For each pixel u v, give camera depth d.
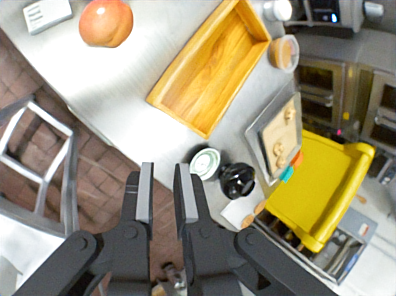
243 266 0.069
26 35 0.155
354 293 1.198
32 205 0.913
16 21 0.133
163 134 0.376
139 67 0.290
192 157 0.451
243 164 0.492
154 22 0.269
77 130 0.931
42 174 0.919
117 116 0.302
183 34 0.309
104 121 0.291
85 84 0.247
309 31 1.548
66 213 0.372
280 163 0.684
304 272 0.051
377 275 1.164
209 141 0.465
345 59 1.039
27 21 0.136
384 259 1.232
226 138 0.499
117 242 0.051
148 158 0.376
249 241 0.060
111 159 1.213
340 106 1.354
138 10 0.243
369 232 1.507
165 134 0.379
